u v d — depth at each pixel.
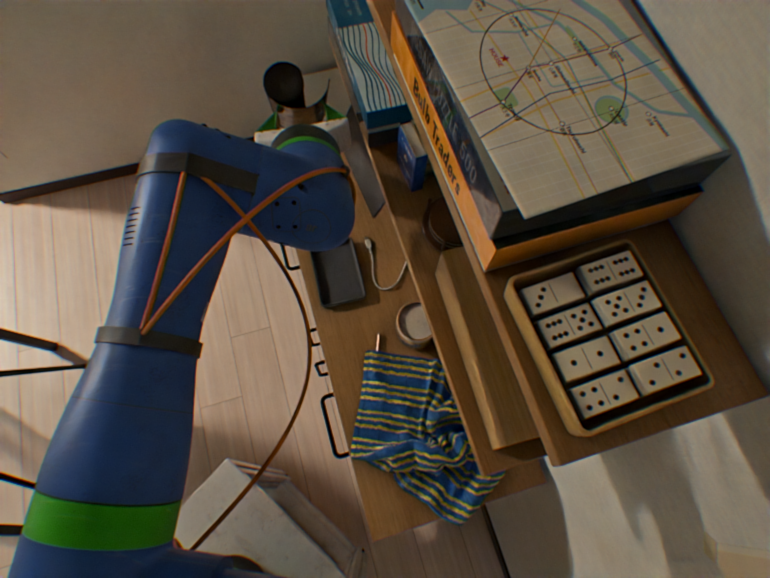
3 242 2.019
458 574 1.625
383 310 1.107
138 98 1.820
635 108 0.406
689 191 0.432
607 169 0.384
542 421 0.410
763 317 0.414
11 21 1.452
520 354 0.430
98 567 0.410
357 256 1.153
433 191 0.826
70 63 1.622
